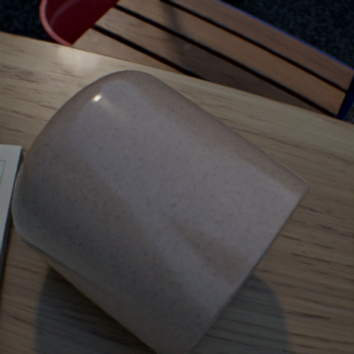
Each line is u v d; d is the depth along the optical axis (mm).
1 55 254
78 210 139
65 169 140
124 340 189
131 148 140
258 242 130
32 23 1275
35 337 184
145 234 134
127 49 650
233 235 131
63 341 185
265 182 141
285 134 250
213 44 675
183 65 647
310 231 224
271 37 700
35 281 196
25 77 248
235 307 201
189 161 139
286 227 223
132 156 139
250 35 696
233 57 667
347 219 230
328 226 226
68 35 1131
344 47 1391
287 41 701
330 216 229
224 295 128
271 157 157
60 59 257
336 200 234
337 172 243
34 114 237
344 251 221
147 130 143
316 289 210
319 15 1451
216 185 137
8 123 232
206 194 135
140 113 146
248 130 248
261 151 157
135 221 135
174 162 139
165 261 132
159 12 696
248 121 251
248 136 246
